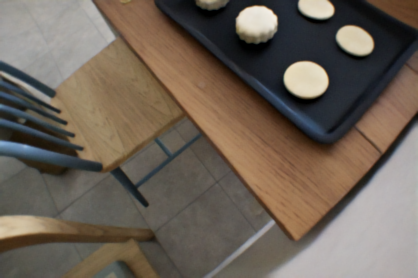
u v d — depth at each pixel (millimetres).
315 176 276
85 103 712
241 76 316
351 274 123
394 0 380
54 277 923
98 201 1043
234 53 352
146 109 688
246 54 350
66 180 1091
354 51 330
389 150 340
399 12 368
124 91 718
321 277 152
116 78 739
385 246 120
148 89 715
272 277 252
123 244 745
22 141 806
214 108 320
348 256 148
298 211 262
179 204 1015
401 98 306
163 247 952
